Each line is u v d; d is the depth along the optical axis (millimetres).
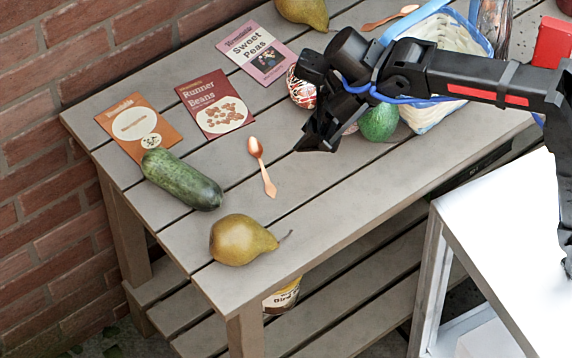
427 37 2209
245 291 1996
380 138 2115
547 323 2147
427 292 2447
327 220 2079
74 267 2495
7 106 2029
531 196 2263
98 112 2110
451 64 1870
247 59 2201
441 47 2239
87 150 2081
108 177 2066
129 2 2046
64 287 2514
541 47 2236
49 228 2341
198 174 2027
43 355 2647
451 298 2900
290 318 2576
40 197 2255
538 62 2270
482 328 2593
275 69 2200
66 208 2333
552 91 1820
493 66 1861
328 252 2064
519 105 1862
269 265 2024
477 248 2196
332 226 2075
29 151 2143
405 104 2098
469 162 2195
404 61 1874
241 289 1997
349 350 2562
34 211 2272
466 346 2568
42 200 2265
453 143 2188
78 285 2544
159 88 2151
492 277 2173
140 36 2131
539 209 2253
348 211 2093
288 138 2142
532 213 2247
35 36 1956
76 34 2020
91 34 2041
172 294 2798
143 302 2544
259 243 1984
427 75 1871
